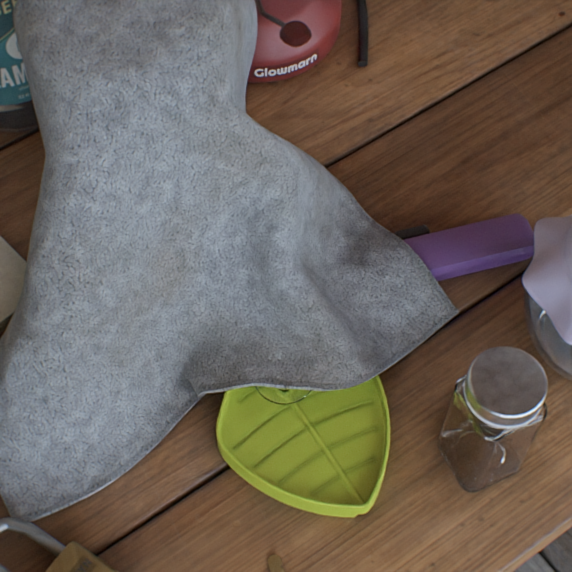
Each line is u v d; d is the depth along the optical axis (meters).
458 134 0.888
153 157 0.681
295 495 0.713
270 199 0.717
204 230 0.728
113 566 0.707
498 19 0.952
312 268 0.768
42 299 0.687
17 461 0.729
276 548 0.714
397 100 0.906
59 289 0.681
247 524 0.722
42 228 0.686
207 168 0.697
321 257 0.784
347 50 0.933
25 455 0.728
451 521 0.724
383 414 0.752
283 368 0.744
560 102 0.906
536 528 0.722
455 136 0.887
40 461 0.730
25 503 0.724
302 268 0.743
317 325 0.737
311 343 0.744
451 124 0.893
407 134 0.888
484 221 0.818
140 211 0.696
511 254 0.808
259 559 0.710
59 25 0.679
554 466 0.744
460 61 0.928
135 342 0.736
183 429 0.756
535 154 0.878
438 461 0.745
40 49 0.674
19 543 0.714
